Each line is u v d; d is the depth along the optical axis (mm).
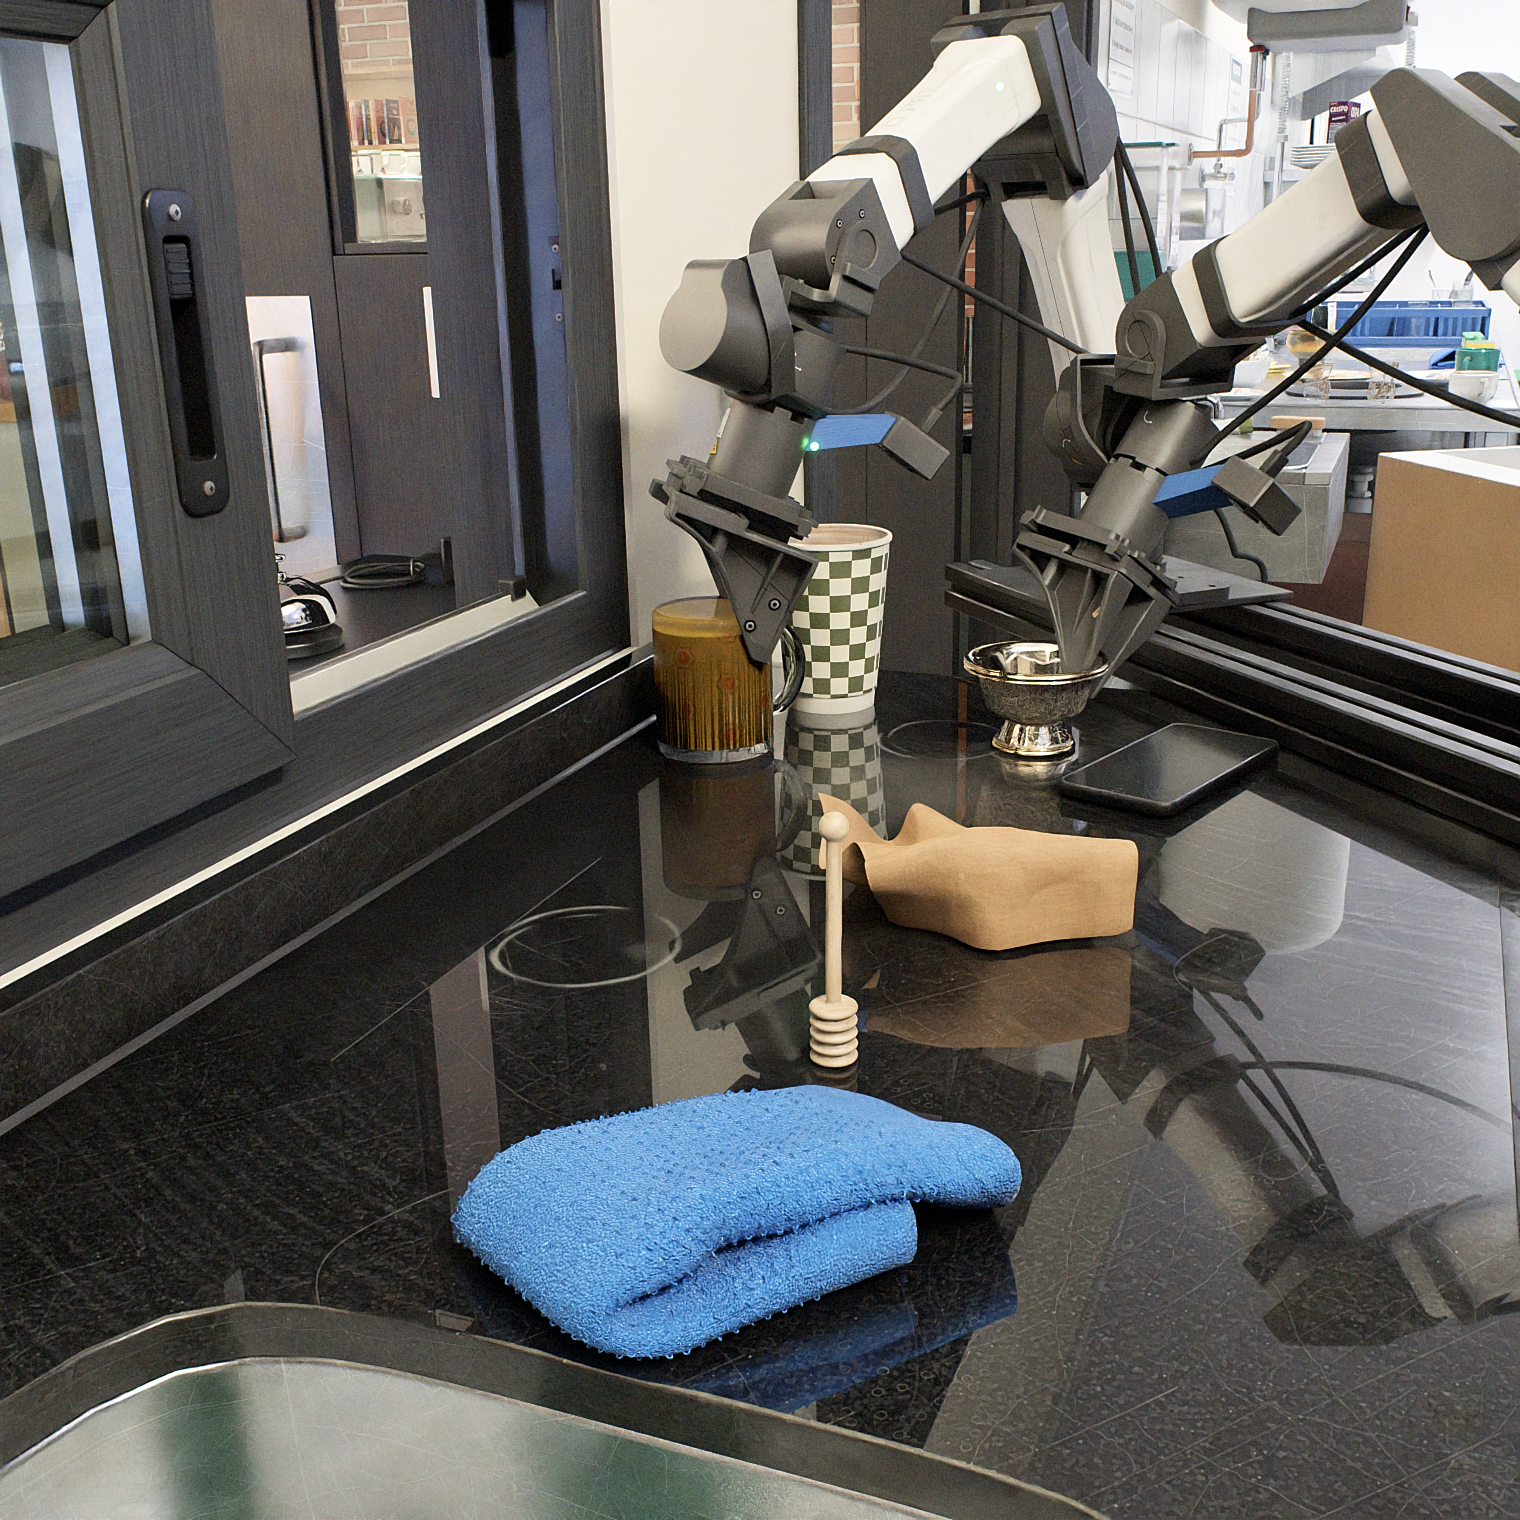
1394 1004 737
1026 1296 543
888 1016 738
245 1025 744
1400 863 897
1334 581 3409
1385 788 1008
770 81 1332
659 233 1173
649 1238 508
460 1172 623
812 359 1028
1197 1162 618
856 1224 540
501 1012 750
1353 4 3122
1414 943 798
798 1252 532
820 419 1057
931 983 769
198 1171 628
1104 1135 637
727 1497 512
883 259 1047
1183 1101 661
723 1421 500
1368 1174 607
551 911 861
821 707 1197
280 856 814
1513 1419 483
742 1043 716
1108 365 1180
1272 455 1054
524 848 950
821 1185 534
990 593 1439
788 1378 507
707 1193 520
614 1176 543
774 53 1334
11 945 695
